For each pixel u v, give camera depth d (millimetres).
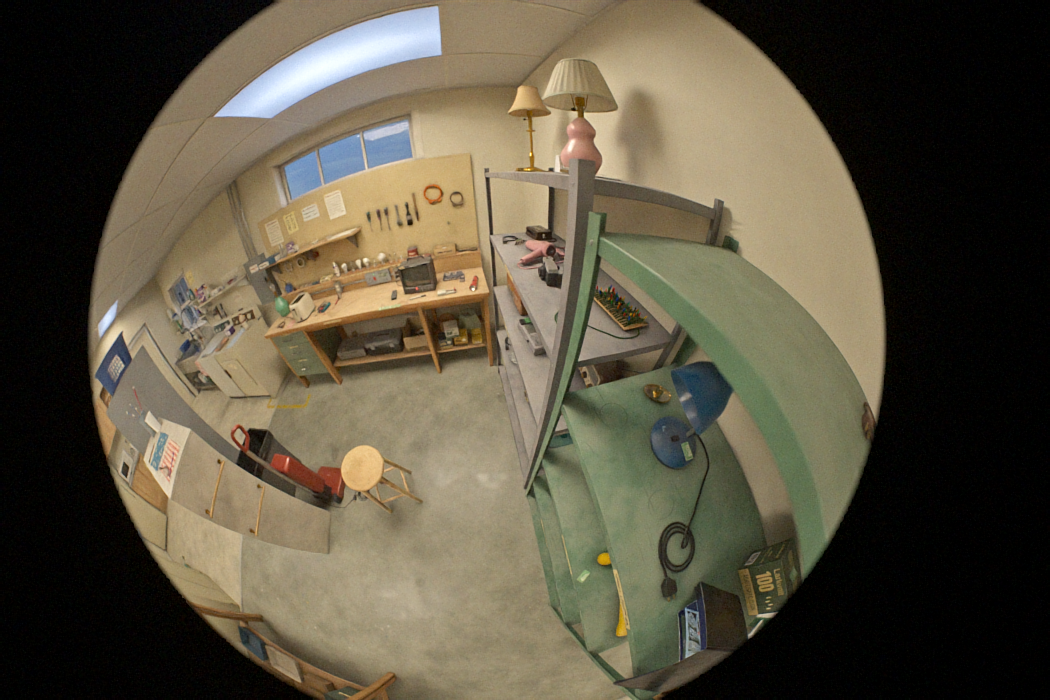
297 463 1064
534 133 1266
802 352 77
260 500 629
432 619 686
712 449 352
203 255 1323
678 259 224
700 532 218
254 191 1231
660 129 367
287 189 1447
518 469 1582
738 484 251
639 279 217
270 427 1821
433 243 2084
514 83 1083
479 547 1141
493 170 1724
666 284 177
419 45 447
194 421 797
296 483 1041
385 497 1418
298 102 548
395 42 369
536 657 399
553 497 677
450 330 2203
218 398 2069
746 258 279
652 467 373
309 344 1896
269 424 1850
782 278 185
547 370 1059
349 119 1146
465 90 1173
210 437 949
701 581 125
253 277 1750
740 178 207
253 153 814
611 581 388
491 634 599
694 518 249
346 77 543
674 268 201
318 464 1577
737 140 153
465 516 1324
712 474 306
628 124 479
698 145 276
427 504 1394
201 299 1479
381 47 377
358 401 2148
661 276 184
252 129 492
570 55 474
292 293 1965
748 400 90
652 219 582
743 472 272
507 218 2048
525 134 1431
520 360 1121
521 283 883
